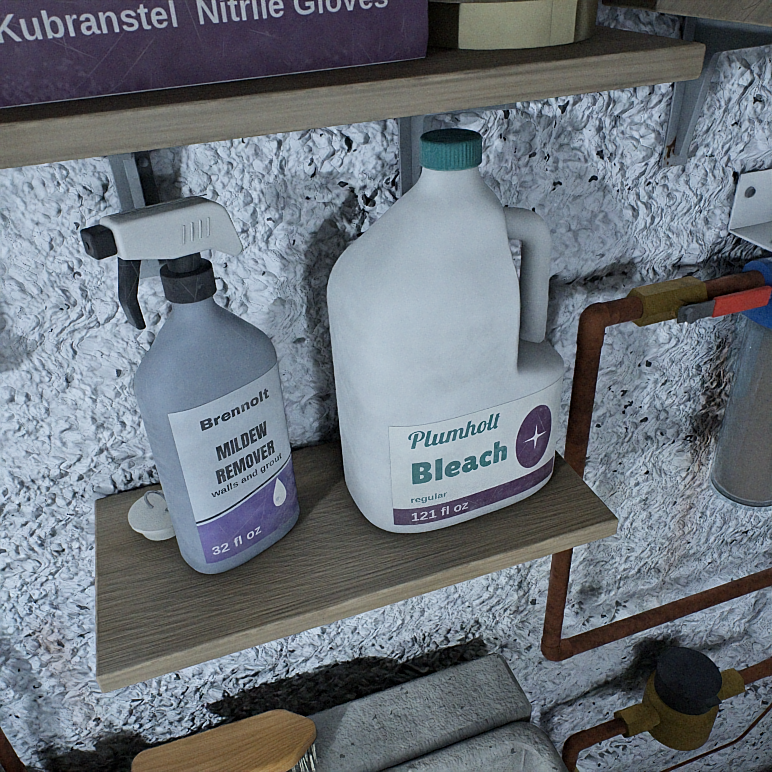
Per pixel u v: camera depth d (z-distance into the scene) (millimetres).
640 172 672
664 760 1376
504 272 492
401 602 888
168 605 539
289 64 369
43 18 320
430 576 552
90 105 329
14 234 517
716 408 891
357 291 491
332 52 374
